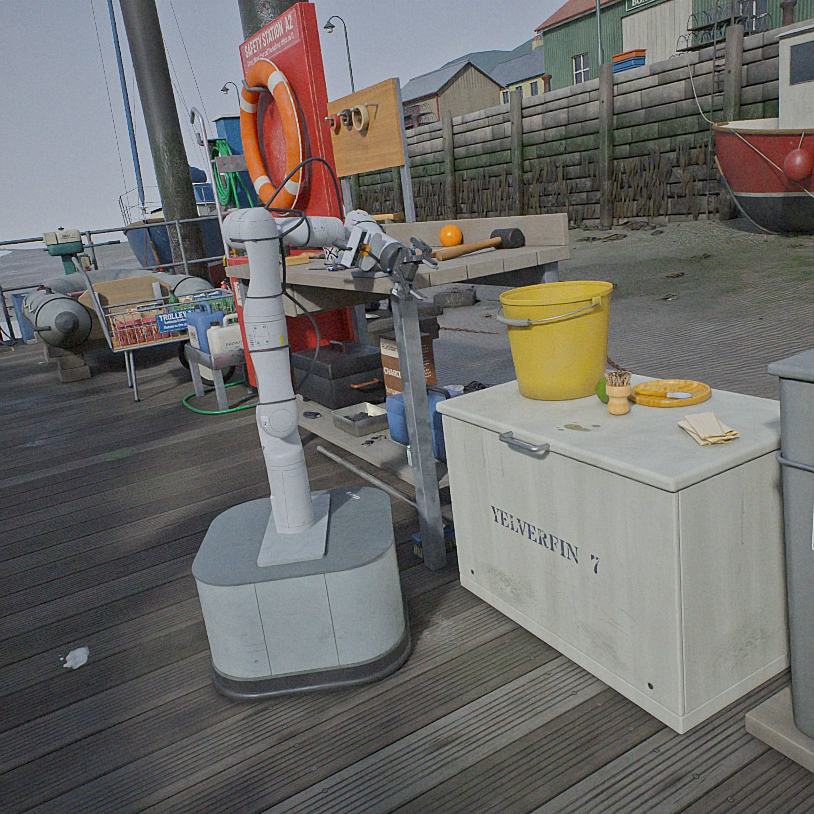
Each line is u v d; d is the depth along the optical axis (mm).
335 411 2731
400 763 1441
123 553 2522
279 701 1665
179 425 4014
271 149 3701
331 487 2866
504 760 1415
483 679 1651
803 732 1336
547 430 1586
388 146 2801
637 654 1472
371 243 1673
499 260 2028
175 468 3323
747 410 1554
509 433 1630
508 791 1343
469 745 1464
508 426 1650
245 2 4149
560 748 1427
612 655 1541
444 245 2538
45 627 2113
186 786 1457
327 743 1518
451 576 2099
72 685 1826
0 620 2184
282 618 1621
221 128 4134
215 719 1635
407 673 1704
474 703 1579
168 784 1466
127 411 4463
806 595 1249
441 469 2188
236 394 4544
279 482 1735
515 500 1711
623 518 1410
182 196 9158
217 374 4118
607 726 1468
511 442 1576
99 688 1800
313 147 3285
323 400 2914
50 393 5254
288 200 3449
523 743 1451
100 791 1473
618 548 1444
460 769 1410
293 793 1406
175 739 1589
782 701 1423
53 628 2102
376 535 1726
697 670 1410
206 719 1639
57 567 2482
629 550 1418
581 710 1519
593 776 1353
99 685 1811
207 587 1623
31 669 1917
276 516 1770
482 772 1393
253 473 3131
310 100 3199
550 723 1494
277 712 1630
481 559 1913
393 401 2429
